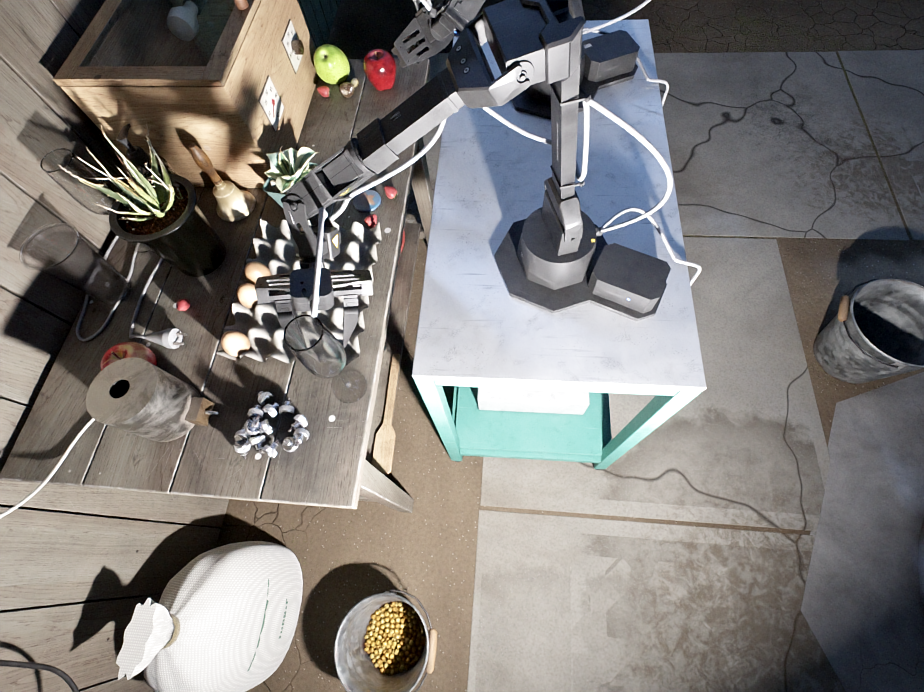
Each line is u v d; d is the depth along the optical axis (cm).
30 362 82.9
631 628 125.9
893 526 132.1
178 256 84.3
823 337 150.1
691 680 120.2
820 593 126.3
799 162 190.7
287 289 60.3
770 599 126.6
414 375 77.4
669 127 203.5
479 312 81.7
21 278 80.7
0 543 79.2
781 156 192.7
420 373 77.4
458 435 136.2
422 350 79.2
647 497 139.7
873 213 177.9
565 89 51.0
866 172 186.4
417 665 118.9
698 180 190.0
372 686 113.5
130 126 85.7
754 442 144.6
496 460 147.2
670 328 78.1
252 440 74.3
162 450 76.9
